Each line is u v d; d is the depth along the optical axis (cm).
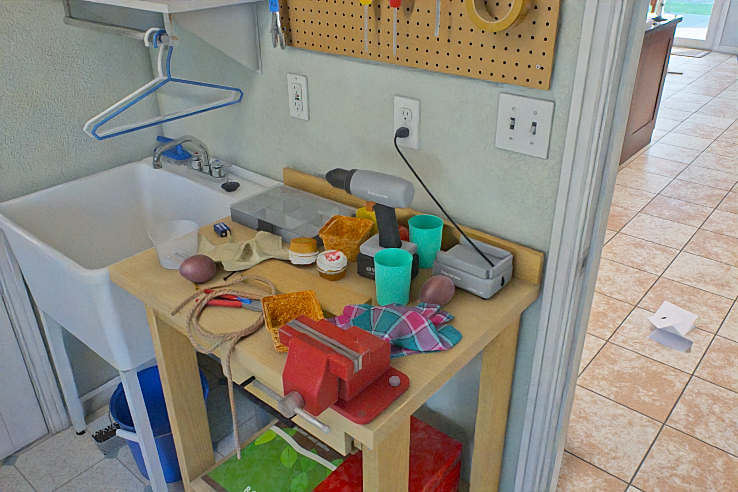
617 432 209.5
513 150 123.2
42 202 179.0
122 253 202.3
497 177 128.6
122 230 200.4
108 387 221.5
